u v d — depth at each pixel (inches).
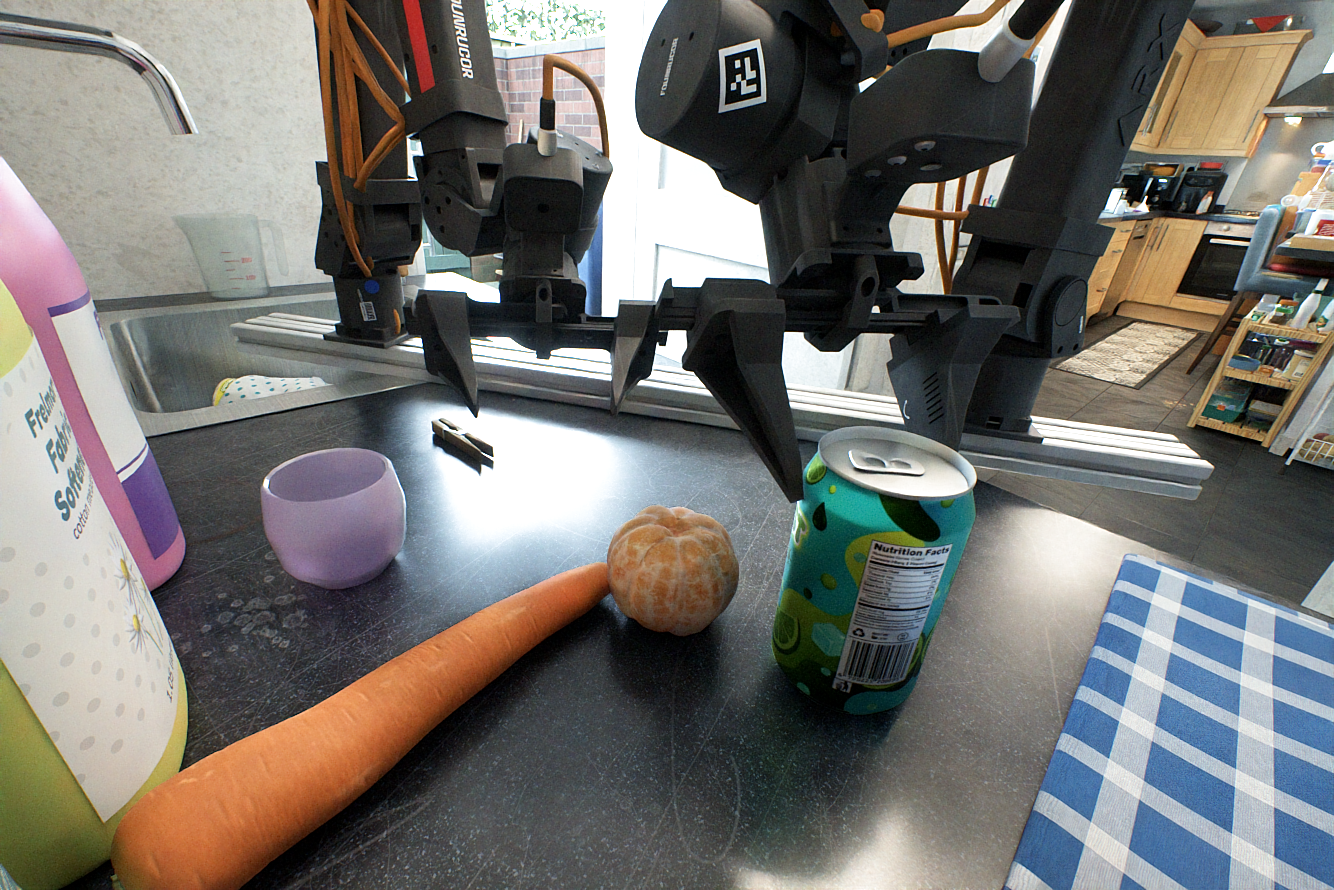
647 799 8.58
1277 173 194.23
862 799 8.78
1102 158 14.63
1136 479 17.82
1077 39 14.36
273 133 32.62
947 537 8.27
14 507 5.94
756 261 66.96
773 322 9.02
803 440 19.99
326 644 10.84
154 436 17.60
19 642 6.08
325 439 18.05
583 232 16.68
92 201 28.98
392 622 11.42
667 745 9.38
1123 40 13.59
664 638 11.44
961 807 8.76
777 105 9.63
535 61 173.78
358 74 17.70
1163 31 13.61
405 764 8.86
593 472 17.17
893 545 8.28
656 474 17.28
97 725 6.92
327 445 17.71
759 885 7.66
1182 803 8.64
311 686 10.00
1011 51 6.77
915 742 9.70
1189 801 8.68
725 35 8.75
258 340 24.14
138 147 29.34
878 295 10.12
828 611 9.22
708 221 70.95
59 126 27.40
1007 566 14.21
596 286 152.74
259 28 30.68
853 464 9.15
